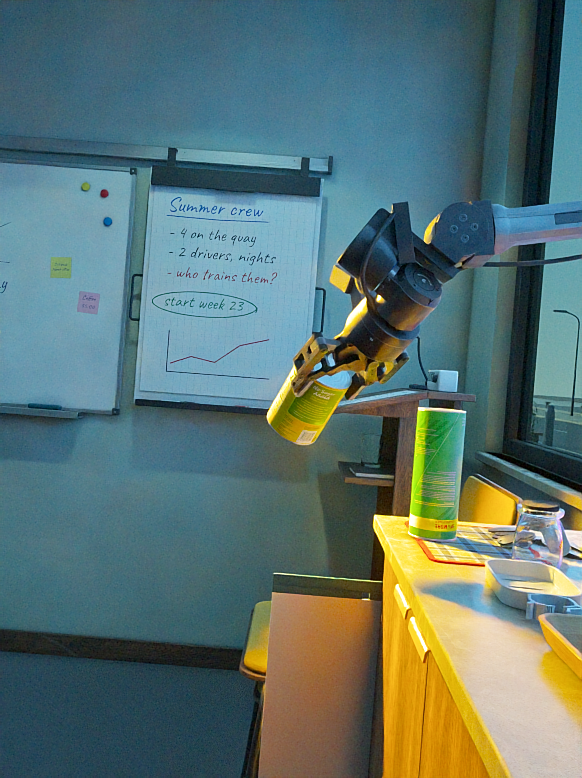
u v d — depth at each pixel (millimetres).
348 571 2657
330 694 1174
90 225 2643
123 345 2643
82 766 1957
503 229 778
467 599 737
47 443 2667
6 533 2673
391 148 2638
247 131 2645
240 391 2595
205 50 2644
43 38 2652
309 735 1180
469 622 665
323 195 2644
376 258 775
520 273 2241
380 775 1026
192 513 2662
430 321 2643
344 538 2656
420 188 2638
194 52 2645
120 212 2641
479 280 2539
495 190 2411
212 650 2655
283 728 1180
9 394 2653
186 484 2662
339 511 2655
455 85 2633
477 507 1560
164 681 2519
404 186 2639
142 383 2600
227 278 2592
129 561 2668
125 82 2650
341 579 1160
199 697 2417
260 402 2599
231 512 2660
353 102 2639
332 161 2608
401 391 2240
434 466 985
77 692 2386
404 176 2639
